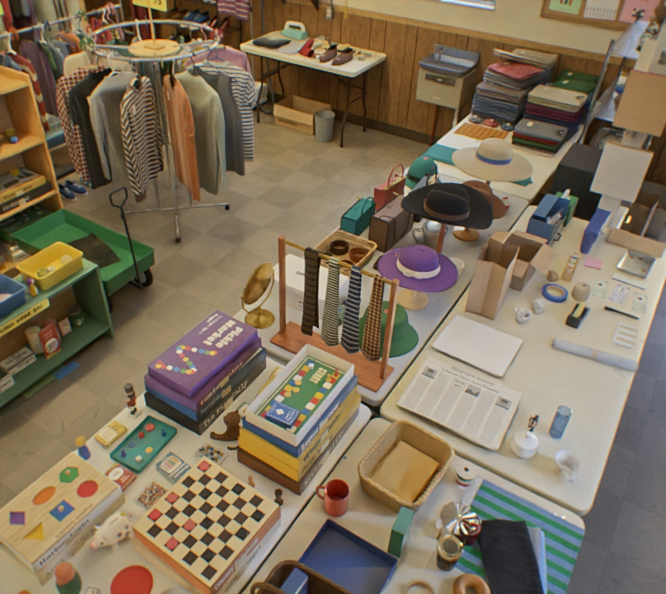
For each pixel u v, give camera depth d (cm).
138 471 201.6
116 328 367.7
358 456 210.1
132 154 372.1
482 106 433.7
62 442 301.6
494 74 430.0
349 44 562.5
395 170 537.4
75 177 513.3
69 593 167.4
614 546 265.8
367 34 557.1
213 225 460.1
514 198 353.4
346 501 188.1
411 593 173.9
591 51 465.3
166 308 383.4
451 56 523.6
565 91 420.3
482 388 231.6
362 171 534.4
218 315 235.5
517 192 359.1
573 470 205.8
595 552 263.4
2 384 311.0
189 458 207.8
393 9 532.3
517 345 253.0
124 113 356.9
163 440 212.9
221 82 386.4
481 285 262.6
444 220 264.6
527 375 242.4
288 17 592.6
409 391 229.5
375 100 587.1
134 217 466.2
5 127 392.7
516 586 173.4
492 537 185.5
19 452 296.4
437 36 523.2
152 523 176.4
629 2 434.8
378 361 244.0
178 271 413.9
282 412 194.4
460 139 415.1
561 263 303.4
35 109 373.3
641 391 337.9
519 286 283.6
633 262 305.1
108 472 200.5
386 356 228.5
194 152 381.6
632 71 285.9
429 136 575.2
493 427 217.0
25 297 302.1
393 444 212.9
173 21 423.8
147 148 403.1
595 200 348.9
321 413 197.0
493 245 269.8
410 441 212.9
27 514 178.8
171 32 683.1
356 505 195.4
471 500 197.8
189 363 214.9
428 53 535.1
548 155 394.8
